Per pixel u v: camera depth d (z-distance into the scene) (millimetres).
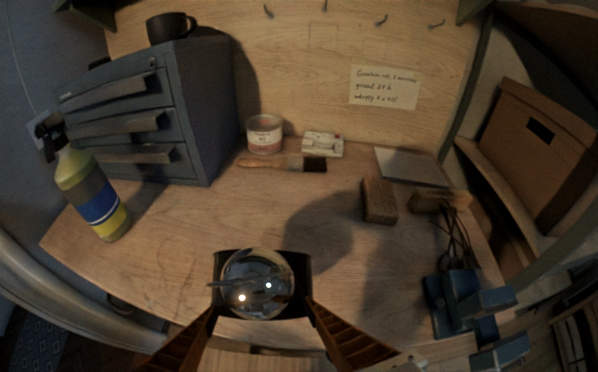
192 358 72
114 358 639
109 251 283
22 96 171
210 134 397
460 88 434
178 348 75
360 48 399
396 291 261
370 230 347
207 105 363
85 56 330
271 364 314
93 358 586
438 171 473
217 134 430
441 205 344
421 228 348
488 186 654
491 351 110
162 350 70
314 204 392
